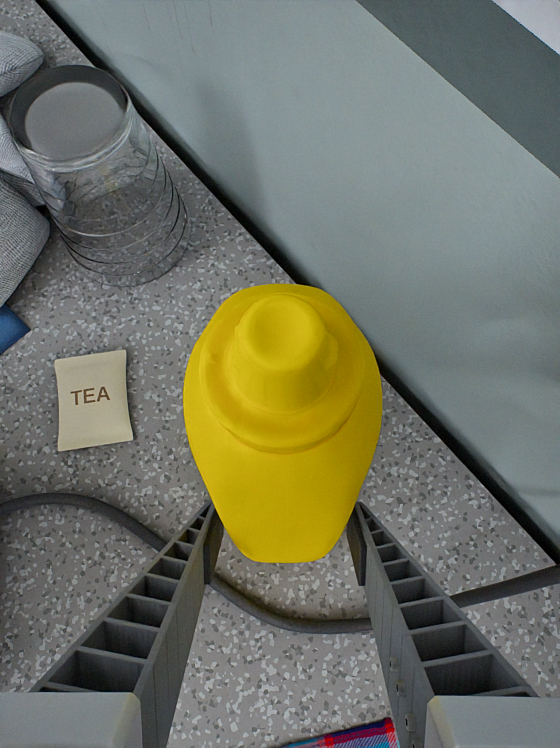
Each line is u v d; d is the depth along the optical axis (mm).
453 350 249
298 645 266
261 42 214
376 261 254
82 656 98
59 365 305
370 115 188
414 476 290
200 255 328
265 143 268
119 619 115
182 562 134
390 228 225
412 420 298
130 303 320
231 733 256
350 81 185
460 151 165
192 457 293
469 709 79
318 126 219
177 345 312
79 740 73
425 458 292
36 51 353
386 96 175
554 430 223
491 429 270
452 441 323
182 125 347
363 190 223
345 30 171
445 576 275
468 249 192
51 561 279
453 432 313
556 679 262
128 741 76
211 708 259
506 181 157
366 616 270
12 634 269
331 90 197
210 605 272
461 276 206
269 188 300
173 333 314
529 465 262
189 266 326
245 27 216
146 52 317
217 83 268
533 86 132
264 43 212
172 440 296
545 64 126
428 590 125
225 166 333
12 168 334
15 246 306
